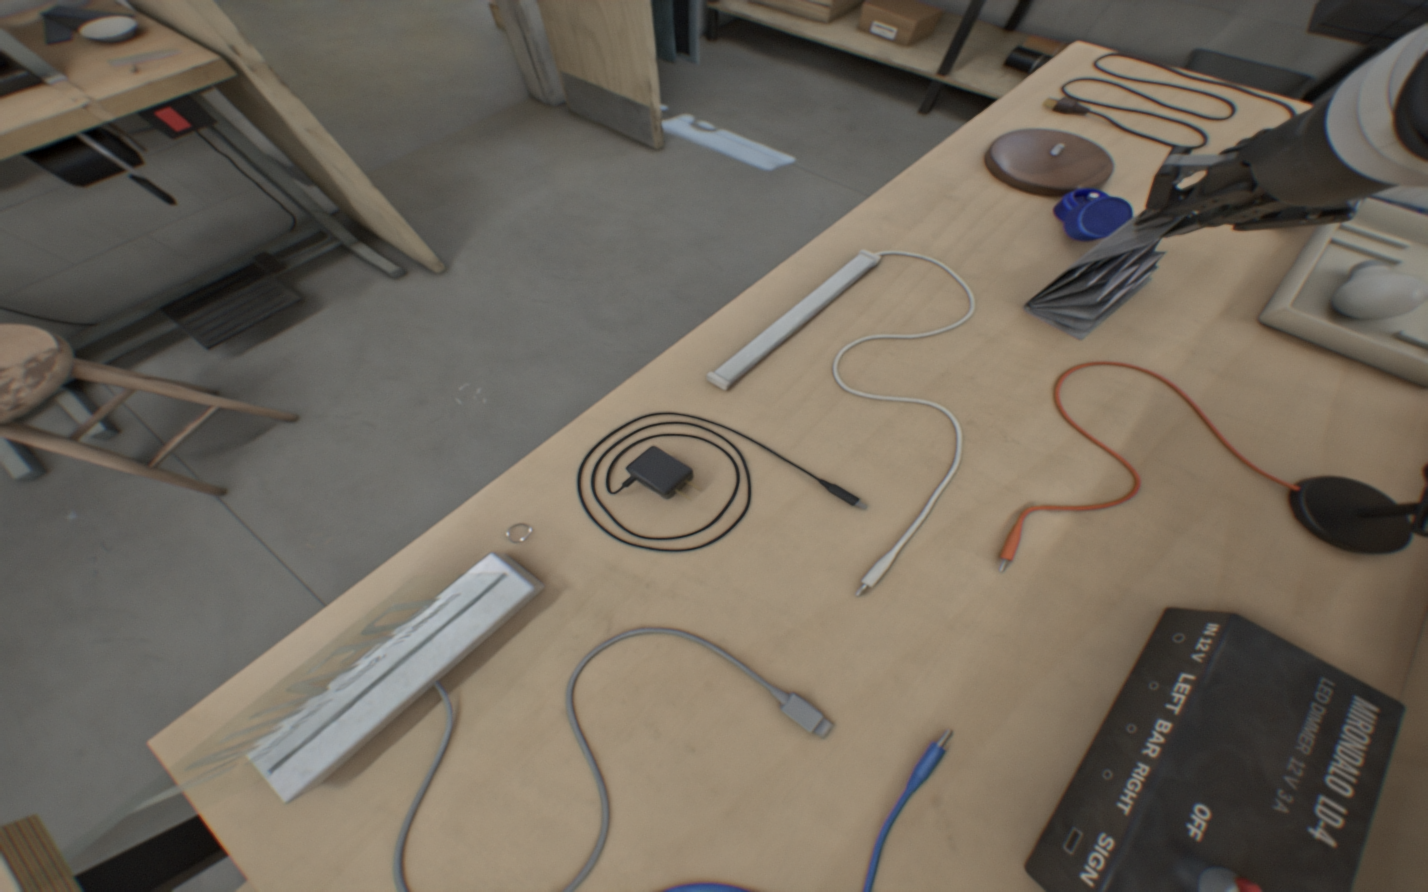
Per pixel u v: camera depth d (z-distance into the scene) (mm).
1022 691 344
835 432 444
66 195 1291
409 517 1234
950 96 2148
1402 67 221
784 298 522
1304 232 567
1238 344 490
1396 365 461
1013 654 355
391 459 1312
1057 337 495
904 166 1911
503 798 316
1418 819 291
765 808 313
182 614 1125
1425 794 296
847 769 323
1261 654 307
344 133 2033
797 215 1776
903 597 375
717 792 317
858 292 525
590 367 1455
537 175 1894
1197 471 424
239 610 1129
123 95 899
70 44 978
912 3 2004
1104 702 340
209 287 1482
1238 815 268
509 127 2048
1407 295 453
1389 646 357
